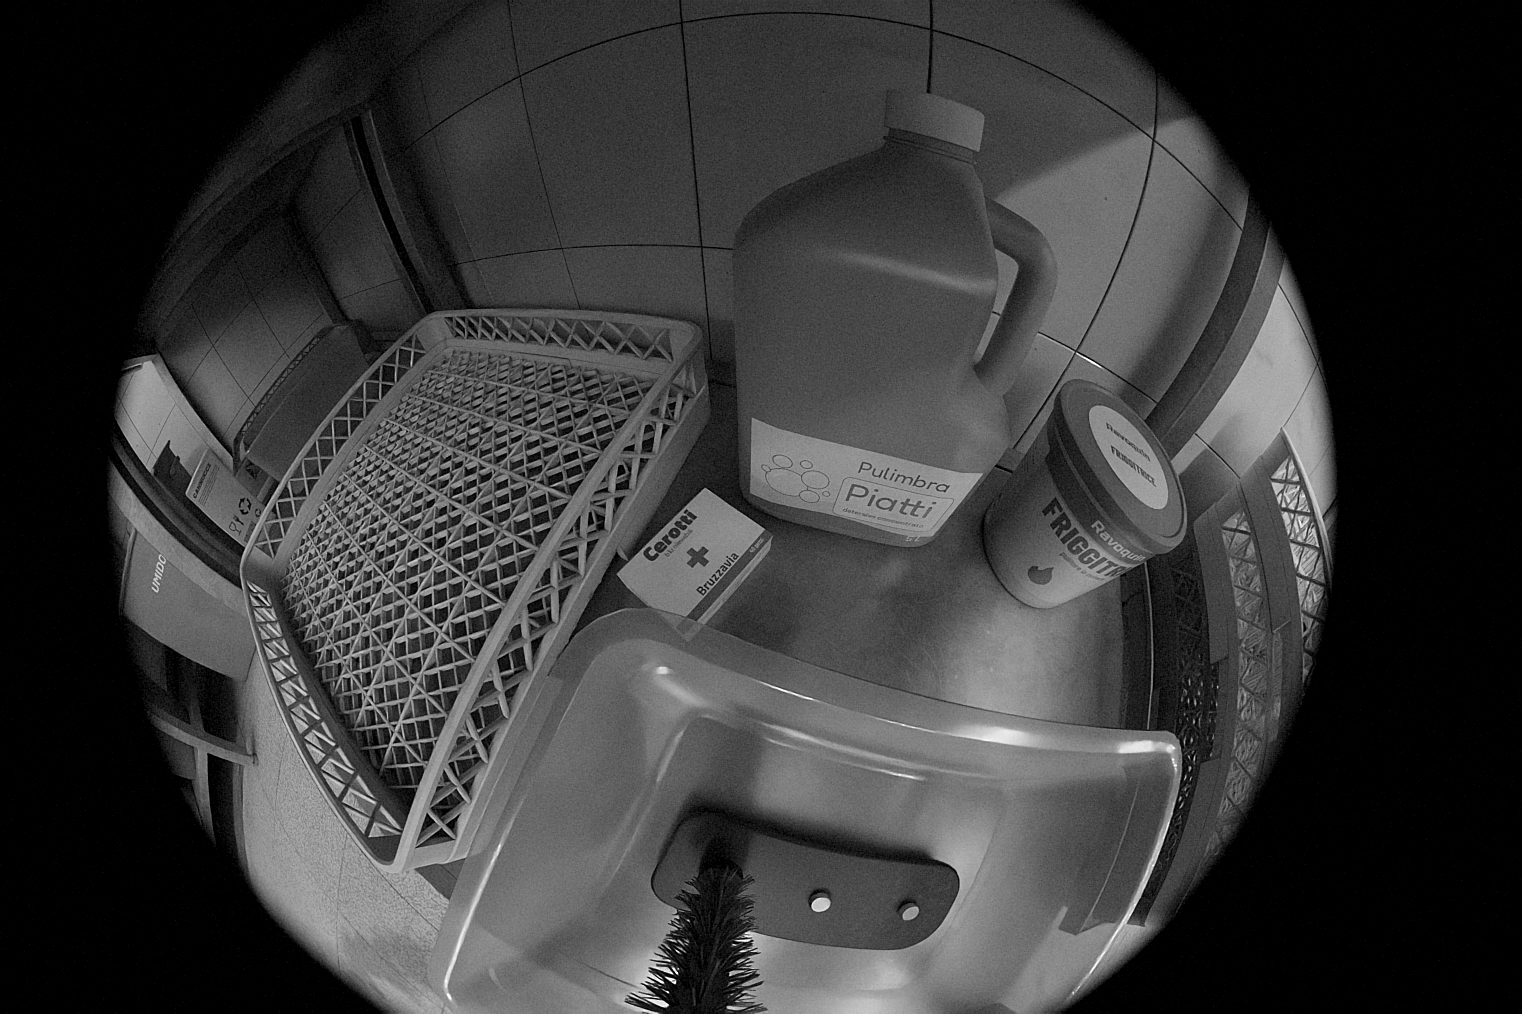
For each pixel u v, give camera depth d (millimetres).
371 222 388
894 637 254
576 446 345
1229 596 112
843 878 145
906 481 220
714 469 347
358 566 285
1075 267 184
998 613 253
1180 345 147
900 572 282
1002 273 232
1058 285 207
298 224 383
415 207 318
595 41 147
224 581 168
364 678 219
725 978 51
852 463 223
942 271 115
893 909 123
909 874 138
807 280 139
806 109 187
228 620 296
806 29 117
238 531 260
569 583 229
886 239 117
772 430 226
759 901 140
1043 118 97
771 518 316
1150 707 180
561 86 195
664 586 258
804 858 156
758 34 131
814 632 262
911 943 100
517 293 480
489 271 454
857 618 265
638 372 391
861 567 287
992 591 264
